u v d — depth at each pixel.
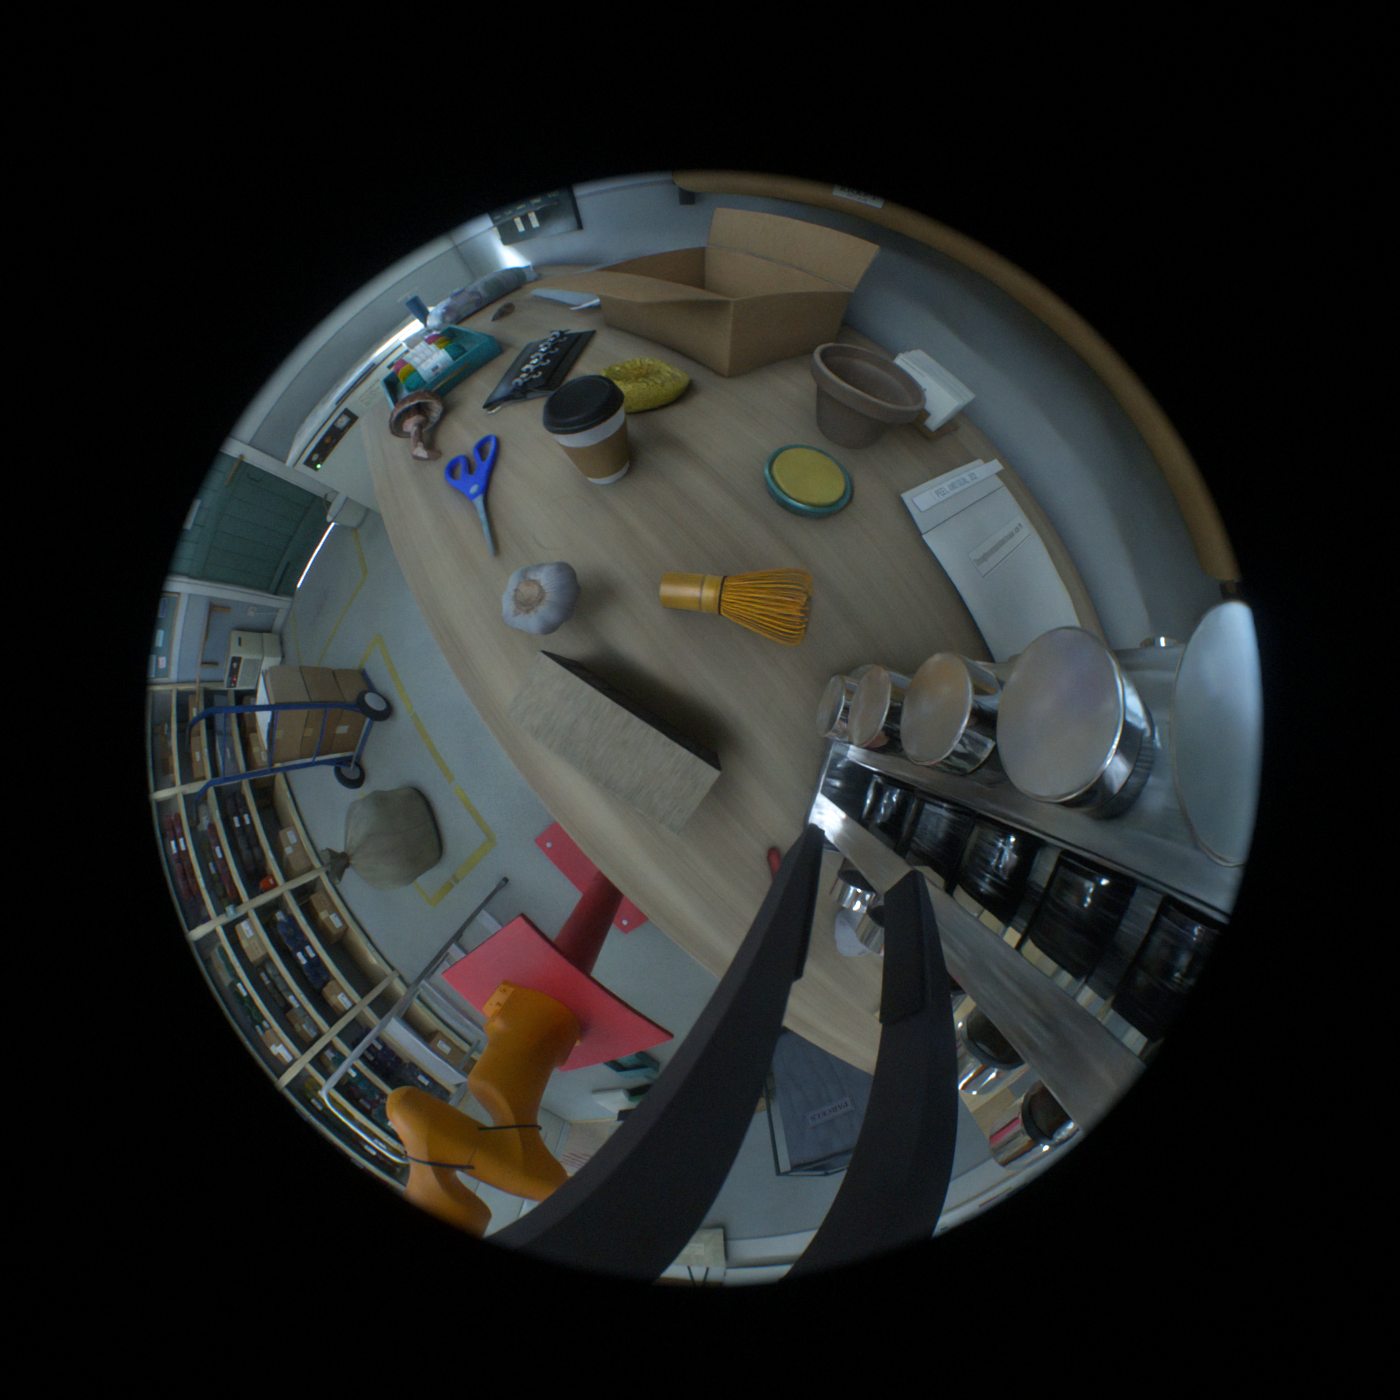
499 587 0.279
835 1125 0.577
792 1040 1.144
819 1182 0.420
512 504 0.273
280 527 0.629
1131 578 0.172
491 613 0.280
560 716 0.210
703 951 0.300
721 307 0.153
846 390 0.174
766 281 0.170
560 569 0.210
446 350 0.179
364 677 1.167
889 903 0.062
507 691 0.285
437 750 1.195
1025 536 0.251
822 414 0.234
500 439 0.266
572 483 0.272
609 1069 1.314
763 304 0.150
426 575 0.277
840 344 0.166
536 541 0.276
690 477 0.272
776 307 0.157
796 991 0.305
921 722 0.116
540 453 0.269
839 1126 0.563
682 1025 1.278
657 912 0.297
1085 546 0.235
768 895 0.058
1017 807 0.090
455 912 1.244
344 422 0.406
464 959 0.425
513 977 0.426
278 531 0.631
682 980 1.256
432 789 1.206
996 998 0.061
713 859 0.294
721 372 0.256
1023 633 0.259
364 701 1.009
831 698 0.226
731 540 0.277
